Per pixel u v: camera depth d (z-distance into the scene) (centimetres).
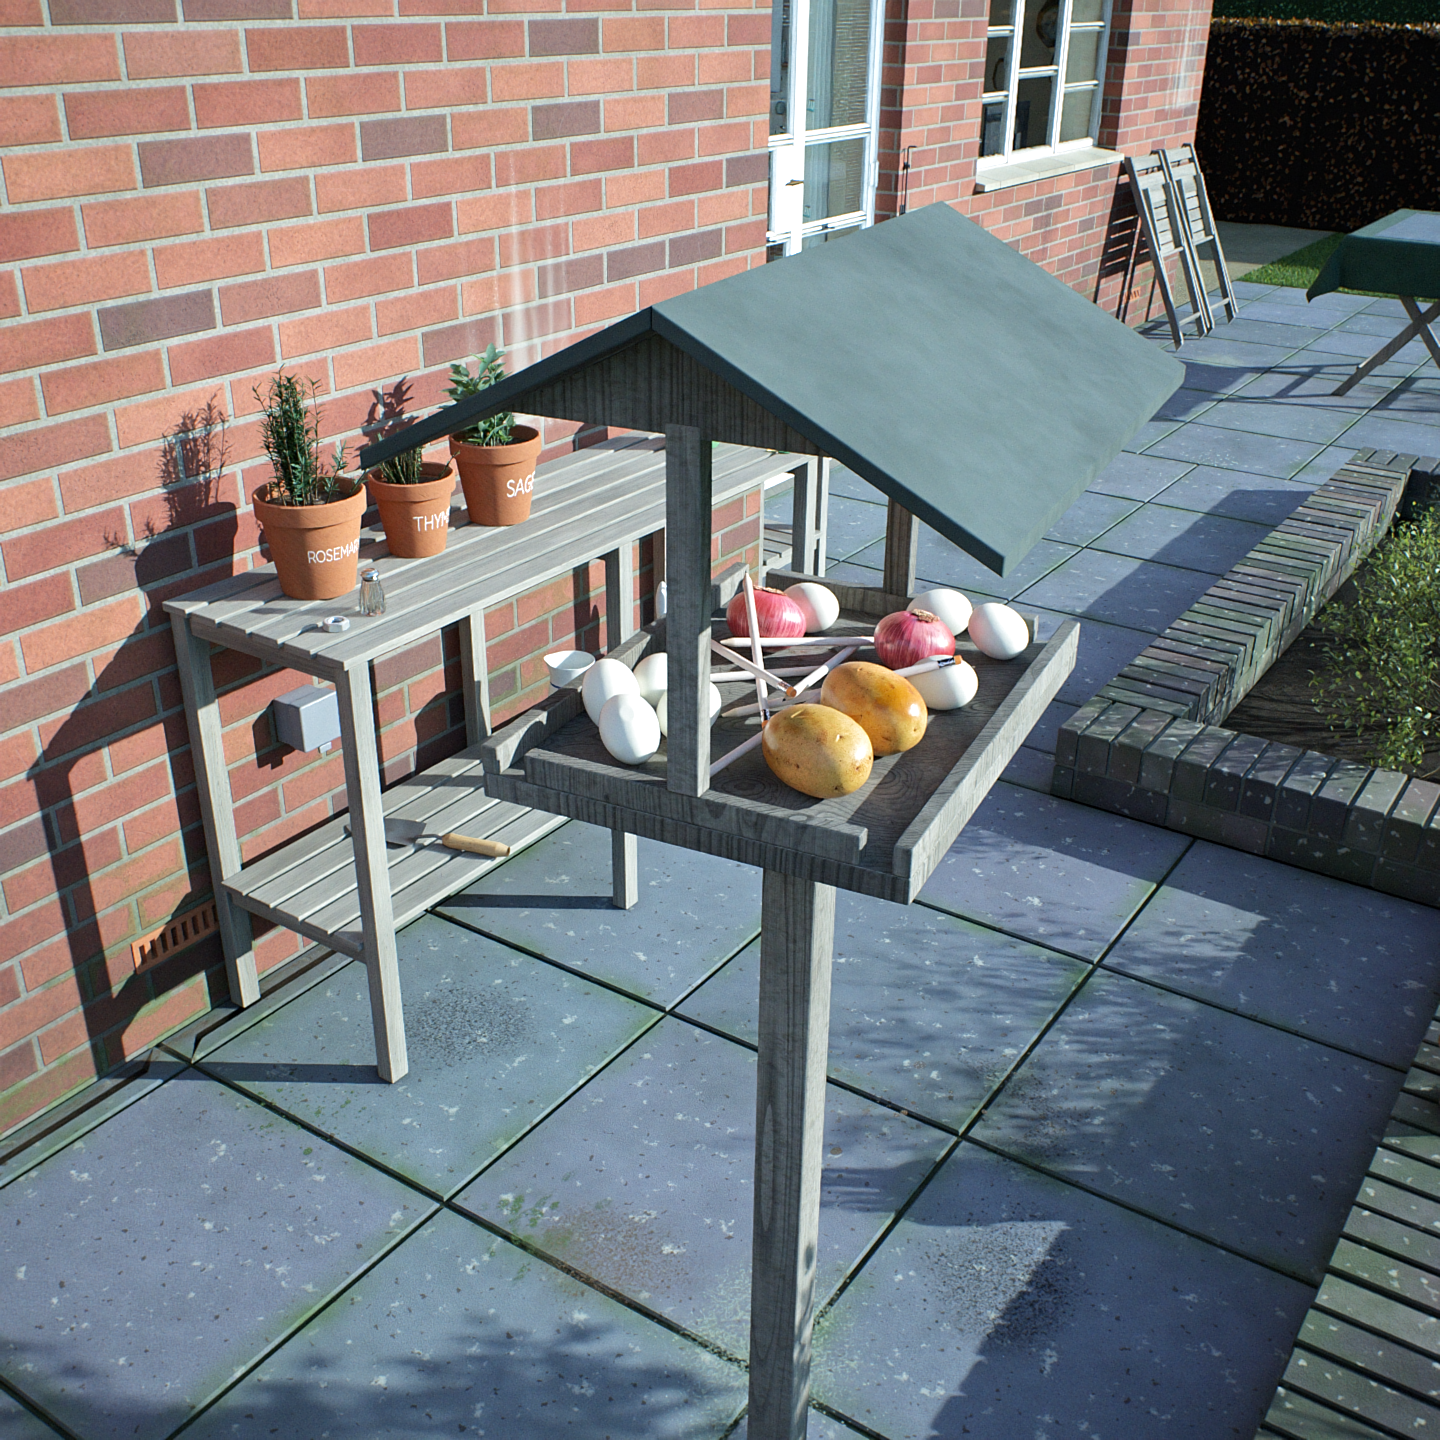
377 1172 246.5
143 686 253.3
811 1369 212.6
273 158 247.7
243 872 274.2
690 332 83.8
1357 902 321.5
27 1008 250.3
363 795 240.7
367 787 241.0
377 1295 223.7
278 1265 228.5
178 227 236.4
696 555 93.6
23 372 221.2
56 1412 204.6
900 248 110.6
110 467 237.4
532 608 334.4
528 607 333.1
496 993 289.9
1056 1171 248.4
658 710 112.1
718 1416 205.6
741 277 92.9
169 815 264.9
